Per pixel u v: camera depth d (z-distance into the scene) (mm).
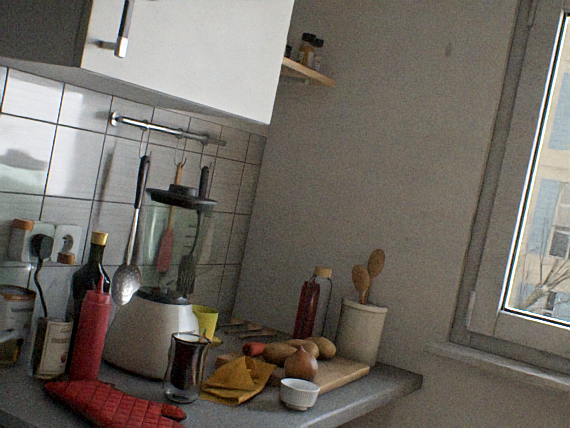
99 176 1763
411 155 2151
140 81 1329
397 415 2135
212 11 1465
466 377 2052
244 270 2382
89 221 1766
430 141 2128
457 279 2076
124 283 1801
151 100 1666
